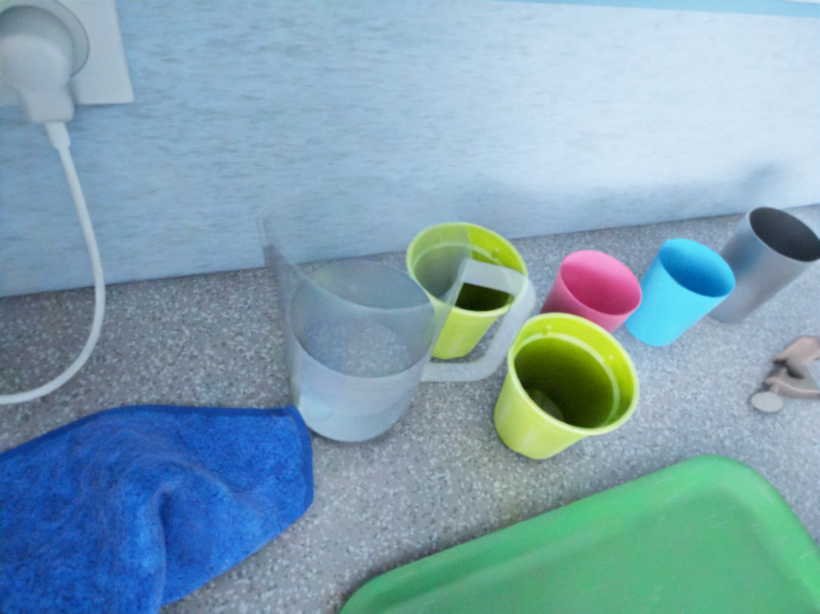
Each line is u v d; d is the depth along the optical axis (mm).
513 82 435
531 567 384
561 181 546
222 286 483
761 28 470
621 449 459
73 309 443
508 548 378
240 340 454
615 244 614
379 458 416
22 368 406
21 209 388
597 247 606
